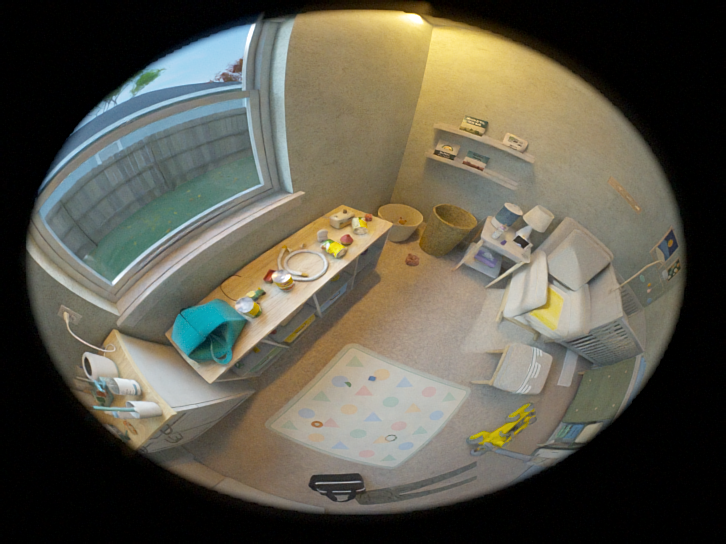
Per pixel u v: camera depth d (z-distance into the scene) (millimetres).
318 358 1149
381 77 527
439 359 1177
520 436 509
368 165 1180
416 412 886
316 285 854
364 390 1007
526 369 754
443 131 1082
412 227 1683
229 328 596
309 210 1052
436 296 1530
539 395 826
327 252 948
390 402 947
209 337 613
